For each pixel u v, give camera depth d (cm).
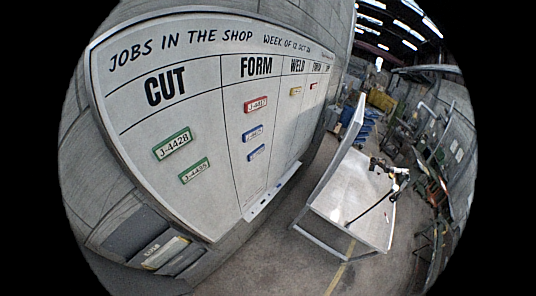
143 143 16.5
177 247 33.5
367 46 850.9
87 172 6.1
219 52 19.8
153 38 8.8
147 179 19.5
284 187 147.1
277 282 107.2
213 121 28.5
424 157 162.2
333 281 102.0
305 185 217.2
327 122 136.4
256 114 40.2
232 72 25.2
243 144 42.7
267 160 65.2
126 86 9.6
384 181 122.2
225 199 50.4
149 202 22.5
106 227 9.9
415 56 376.7
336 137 338.0
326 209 98.0
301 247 142.5
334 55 70.3
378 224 83.3
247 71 28.2
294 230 160.3
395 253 106.3
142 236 21.4
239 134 38.6
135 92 11.5
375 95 635.0
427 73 279.7
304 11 28.4
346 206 99.8
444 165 157.8
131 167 15.5
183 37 12.7
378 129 439.4
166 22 8.4
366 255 83.5
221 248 83.5
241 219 84.1
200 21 12.6
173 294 23.9
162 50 11.4
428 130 327.0
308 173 237.1
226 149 37.1
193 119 23.9
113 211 12.7
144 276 18.6
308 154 169.4
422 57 280.8
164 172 22.9
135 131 14.3
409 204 176.8
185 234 36.9
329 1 31.5
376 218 88.2
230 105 30.2
